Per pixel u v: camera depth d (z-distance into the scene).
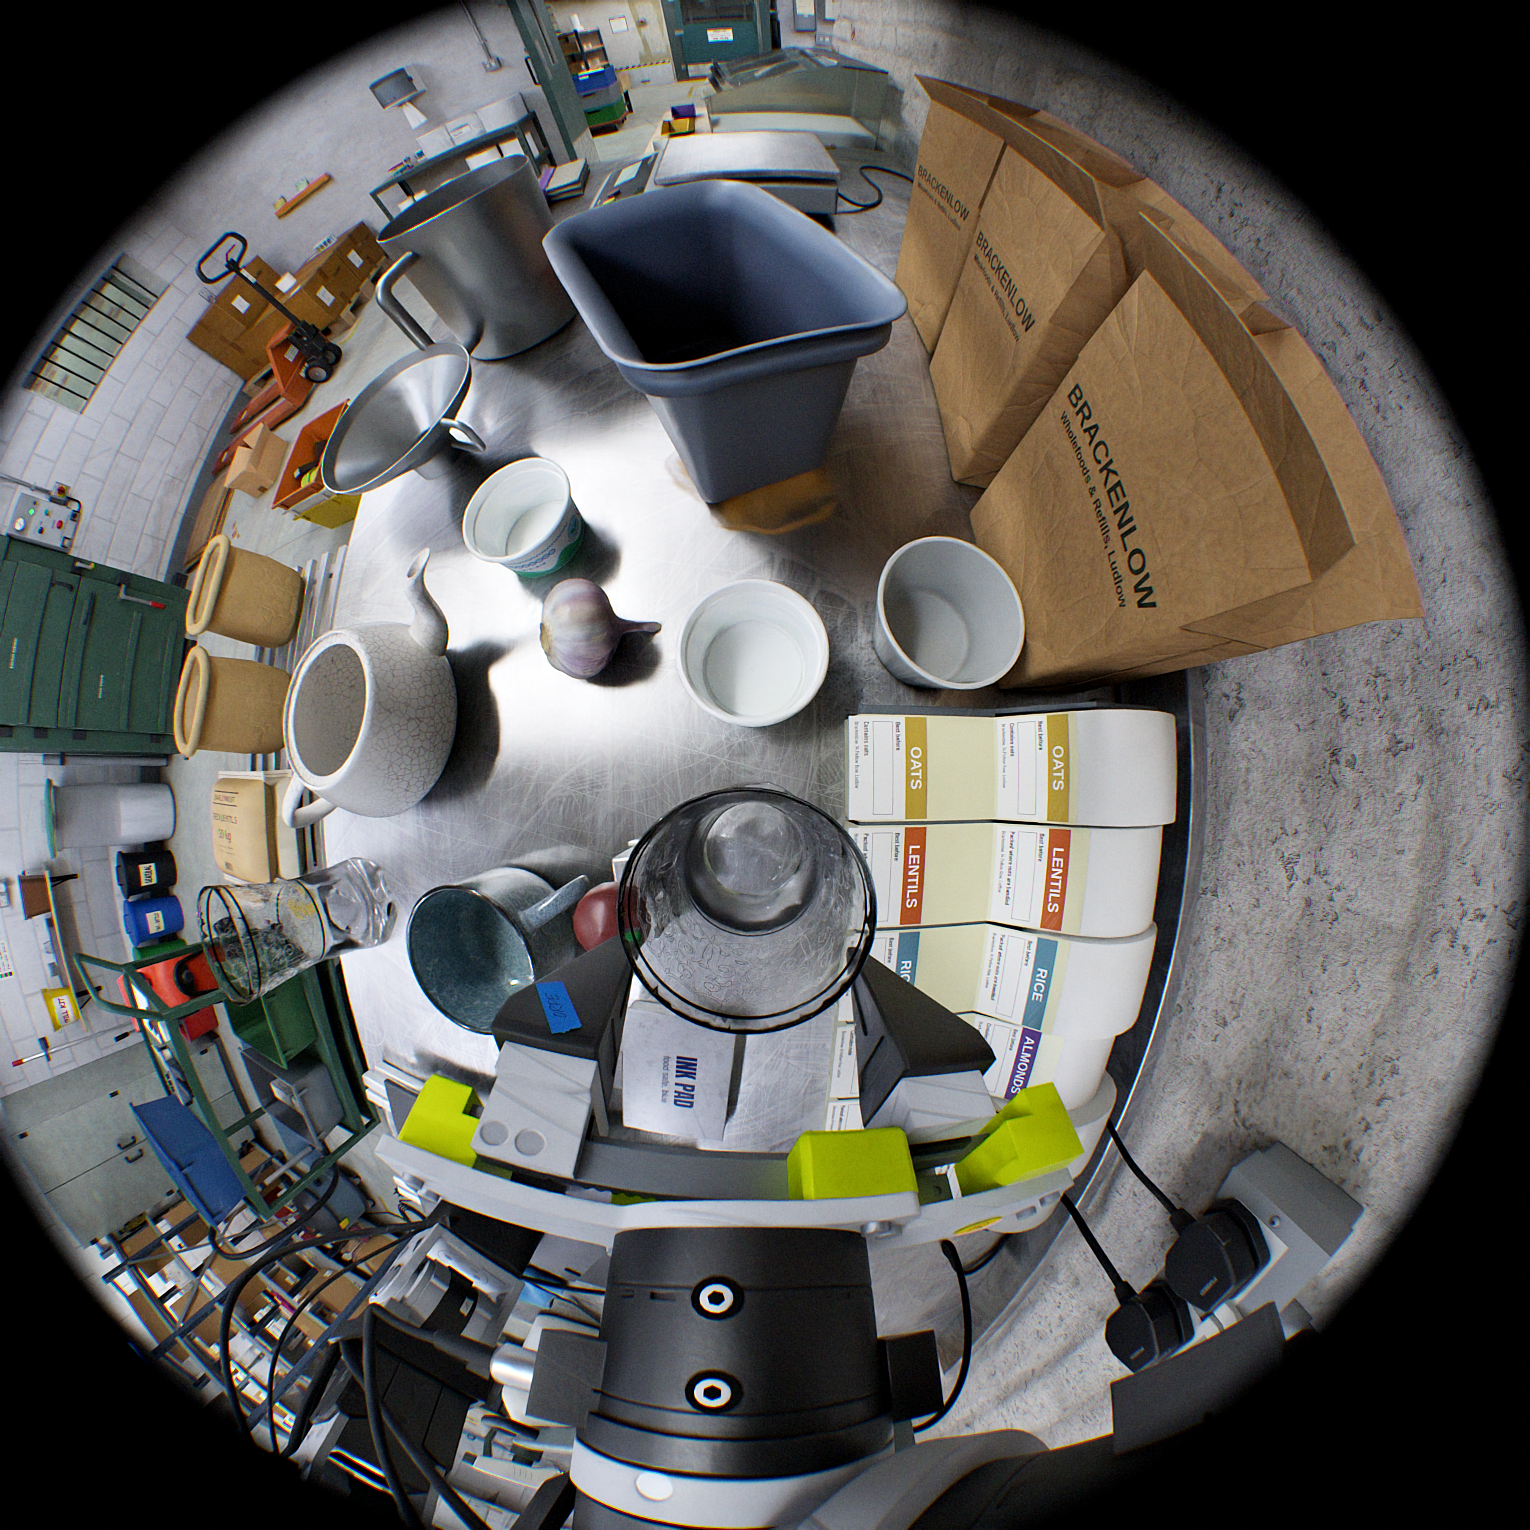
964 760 0.213
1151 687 0.214
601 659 0.240
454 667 0.279
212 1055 1.289
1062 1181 0.061
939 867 0.214
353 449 0.233
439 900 0.235
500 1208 0.063
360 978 0.291
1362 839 0.064
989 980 0.206
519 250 0.172
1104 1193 0.181
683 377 0.133
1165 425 0.076
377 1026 0.291
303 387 1.237
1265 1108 0.081
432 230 0.118
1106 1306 0.100
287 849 1.052
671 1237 0.054
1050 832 0.186
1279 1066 0.083
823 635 0.215
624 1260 0.053
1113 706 0.166
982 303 0.143
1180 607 0.097
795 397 0.172
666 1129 0.254
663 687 0.267
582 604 0.216
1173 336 0.052
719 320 0.241
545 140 0.728
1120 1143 0.149
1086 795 0.167
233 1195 0.417
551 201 0.280
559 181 0.248
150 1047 0.502
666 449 0.266
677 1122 0.253
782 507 0.260
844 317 0.144
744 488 0.249
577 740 0.271
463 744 0.279
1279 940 0.112
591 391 0.271
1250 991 0.124
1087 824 0.167
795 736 0.260
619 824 0.269
